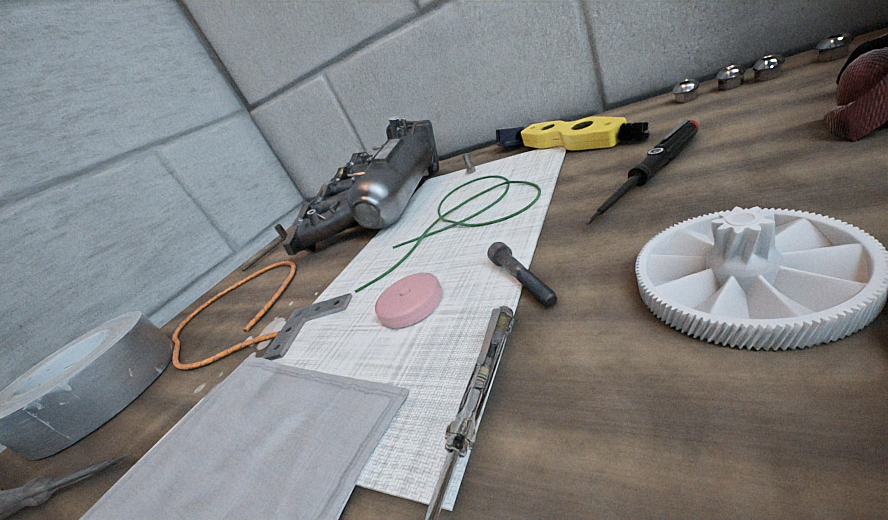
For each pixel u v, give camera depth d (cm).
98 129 51.4
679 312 16.0
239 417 23.3
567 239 26.5
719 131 30.9
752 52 41.0
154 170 56.6
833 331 13.4
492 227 32.2
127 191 53.4
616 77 46.9
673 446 13.0
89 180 49.9
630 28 43.5
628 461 13.1
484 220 34.1
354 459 17.1
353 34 55.4
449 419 17.3
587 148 38.6
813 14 37.7
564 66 48.3
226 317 40.2
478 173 46.3
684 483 12.0
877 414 11.5
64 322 46.3
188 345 37.9
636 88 46.9
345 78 60.2
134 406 31.5
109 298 50.3
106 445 28.0
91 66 51.6
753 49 40.9
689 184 26.1
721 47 41.7
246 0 58.1
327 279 37.9
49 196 46.5
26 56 46.2
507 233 30.2
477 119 56.6
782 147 25.4
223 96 67.3
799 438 11.7
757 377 13.7
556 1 44.5
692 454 12.5
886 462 10.5
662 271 19.1
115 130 53.1
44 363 35.3
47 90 47.5
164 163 58.1
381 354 23.5
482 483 14.5
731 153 27.3
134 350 33.1
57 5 49.3
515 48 49.0
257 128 72.5
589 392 15.9
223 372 30.3
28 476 28.8
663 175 28.6
